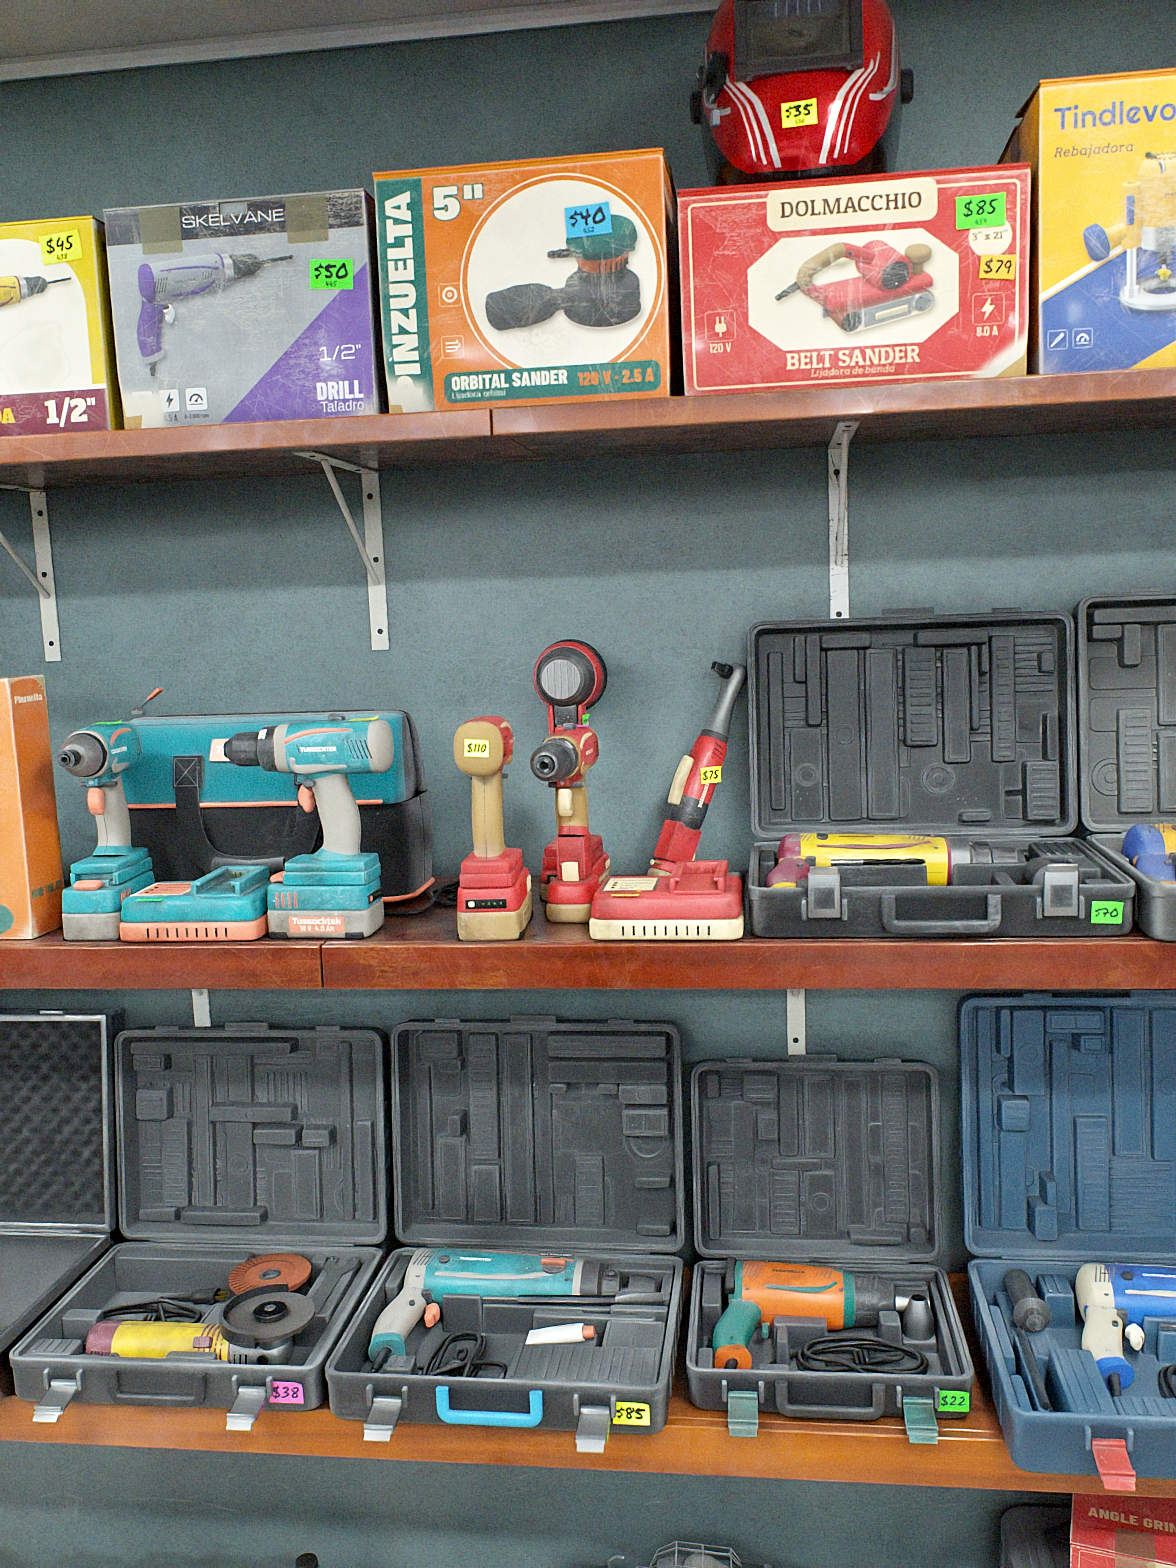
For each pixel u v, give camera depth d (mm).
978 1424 1613
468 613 1930
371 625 1949
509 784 1958
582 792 1676
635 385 1489
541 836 1963
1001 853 1716
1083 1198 1875
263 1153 2056
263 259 1524
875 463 1827
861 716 1852
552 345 1495
